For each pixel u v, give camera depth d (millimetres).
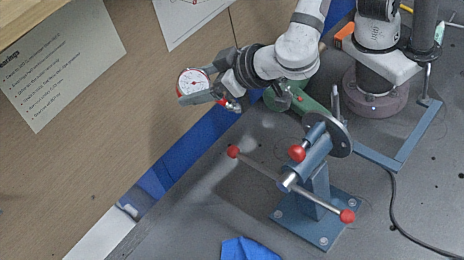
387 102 1108
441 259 882
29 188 644
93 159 755
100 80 709
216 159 1065
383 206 971
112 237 1030
